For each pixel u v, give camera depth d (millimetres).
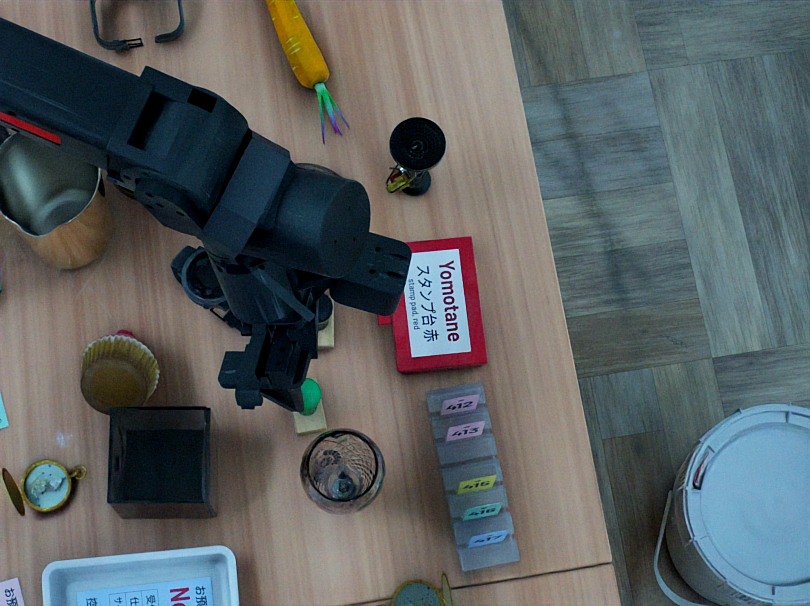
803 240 2337
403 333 1332
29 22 1429
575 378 1343
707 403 2264
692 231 2338
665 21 2436
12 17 1430
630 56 2418
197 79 1415
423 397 1335
